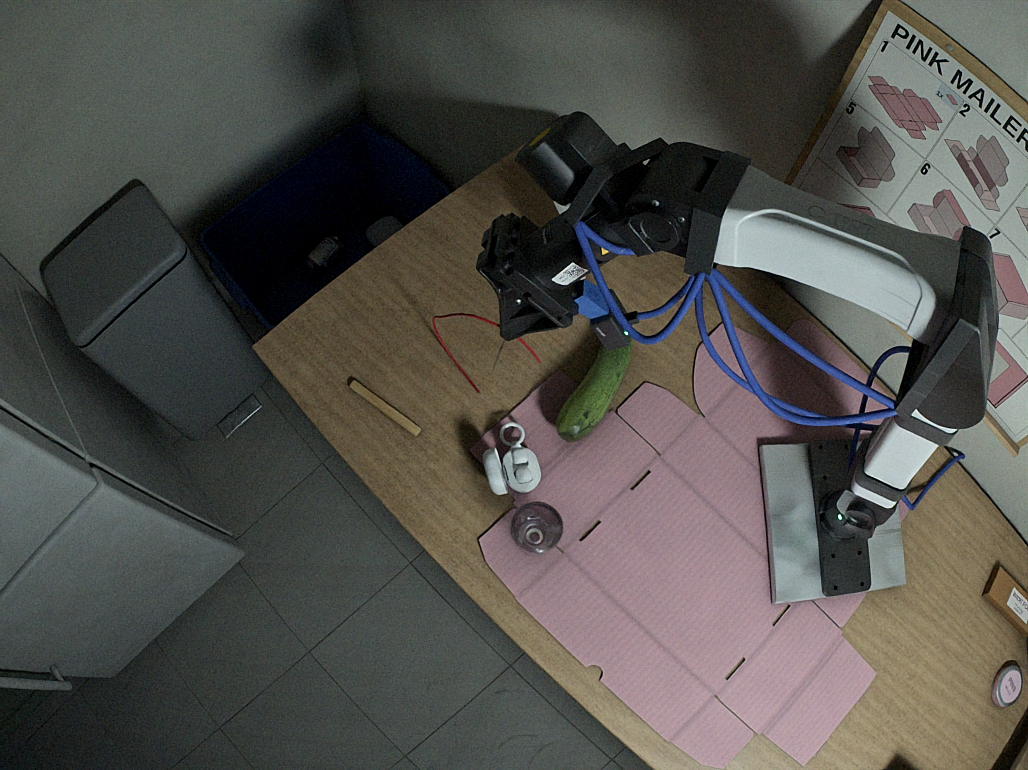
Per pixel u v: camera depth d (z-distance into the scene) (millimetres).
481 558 725
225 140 1303
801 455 761
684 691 664
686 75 750
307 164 1523
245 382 1520
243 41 1126
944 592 702
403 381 806
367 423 784
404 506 746
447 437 780
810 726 641
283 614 1397
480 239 890
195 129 1209
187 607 1340
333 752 1273
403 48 1217
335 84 1432
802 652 678
